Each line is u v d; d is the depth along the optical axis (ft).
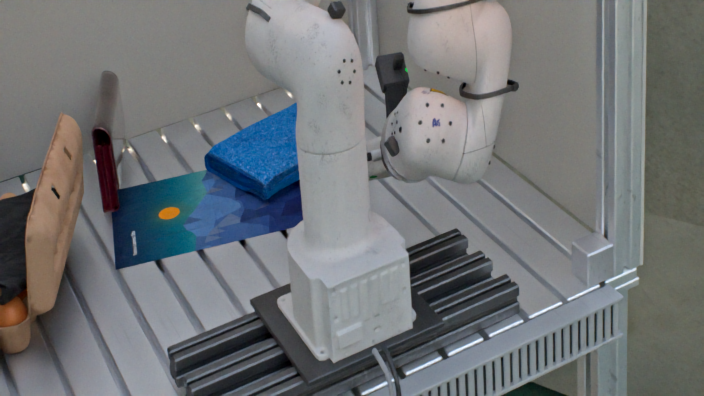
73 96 6.219
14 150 6.151
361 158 4.368
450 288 4.807
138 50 6.315
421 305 4.624
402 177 4.827
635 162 4.765
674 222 7.104
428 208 5.496
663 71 6.594
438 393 4.496
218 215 5.641
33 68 6.081
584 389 5.172
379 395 4.441
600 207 4.876
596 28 4.647
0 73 6.010
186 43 6.430
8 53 6.002
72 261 5.438
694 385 7.921
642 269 7.517
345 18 6.839
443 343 4.609
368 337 4.423
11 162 6.161
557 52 5.171
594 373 5.069
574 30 5.019
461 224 5.351
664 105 6.708
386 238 4.504
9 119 6.095
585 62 4.993
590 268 4.817
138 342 4.861
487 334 4.670
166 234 5.546
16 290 4.832
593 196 5.144
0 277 4.921
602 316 4.775
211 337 4.651
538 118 5.424
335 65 4.183
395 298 4.427
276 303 4.739
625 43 4.577
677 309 7.554
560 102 5.230
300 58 4.220
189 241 5.473
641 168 4.790
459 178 4.689
